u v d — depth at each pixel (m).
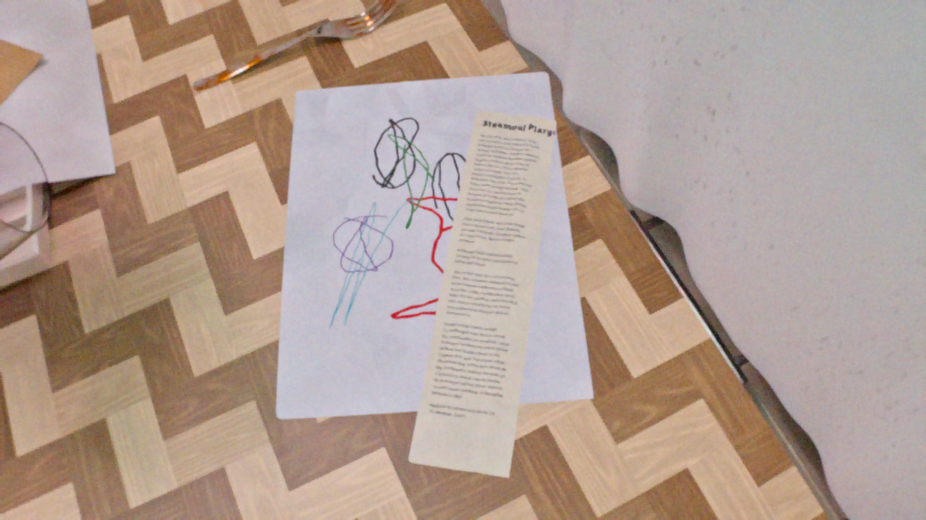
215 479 0.478
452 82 0.627
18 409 0.501
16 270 0.539
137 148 0.608
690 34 0.409
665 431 0.489
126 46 0.664
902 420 0.376
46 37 0.652
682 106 0.458
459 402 0.500
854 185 0.340
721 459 0.478
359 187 0.584
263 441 0.490
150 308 0.538
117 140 0.612
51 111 0.608
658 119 0.480
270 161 0.598
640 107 0.497
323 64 0.646
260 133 0.612
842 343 0.403
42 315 0.536
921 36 0.269
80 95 0.627
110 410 0.501
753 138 0.402
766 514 0.460
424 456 0.484
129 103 0.631
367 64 0.645
